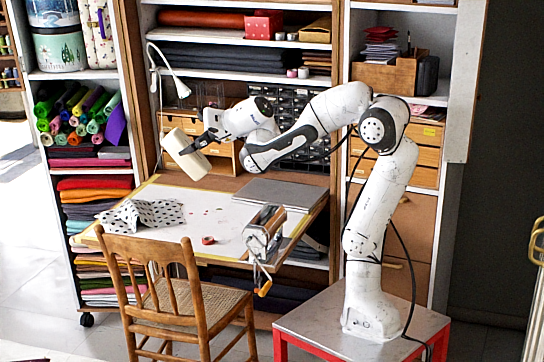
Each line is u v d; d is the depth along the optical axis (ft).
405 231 9.171
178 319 8.423
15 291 12.649
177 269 11.181
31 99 9.578
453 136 6.983
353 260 7.439
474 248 10.775
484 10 6.301
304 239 8.875
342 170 9.077
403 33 8.754
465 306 11.372
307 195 9.234
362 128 6.446
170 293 8.168
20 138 19.005
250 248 7.702
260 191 9.374
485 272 10.932
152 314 8.498
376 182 6.829
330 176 9.188
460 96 6.757
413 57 8.243
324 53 8.876
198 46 9.442
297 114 9.668
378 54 8.279
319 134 6.825
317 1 8.387
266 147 6.936
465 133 6.940
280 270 11.727
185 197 9.472
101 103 9.972
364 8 8.352
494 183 10.129
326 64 8.942
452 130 6.953
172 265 11.237
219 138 7.257
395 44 8.226
